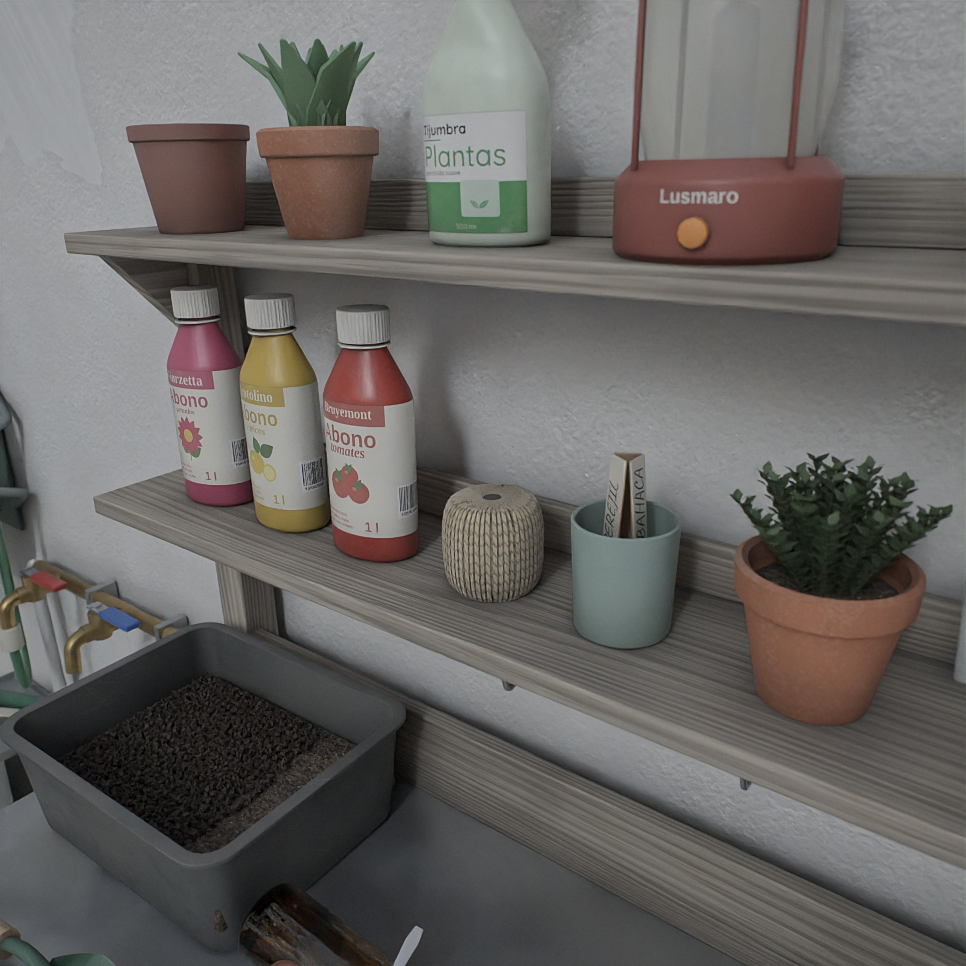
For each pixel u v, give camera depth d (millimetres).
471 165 525
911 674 524
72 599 1403
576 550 553
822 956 618
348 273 564
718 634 573
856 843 641
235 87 816
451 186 538
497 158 517
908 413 531
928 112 479
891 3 474
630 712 499
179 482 876
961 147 474
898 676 522
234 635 927
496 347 714
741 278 405
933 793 426
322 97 603
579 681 524
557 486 717
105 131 966
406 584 651
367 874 758
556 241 574
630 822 697
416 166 710
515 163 517
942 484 531
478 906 722
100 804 684
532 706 812
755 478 606
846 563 454
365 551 684
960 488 525
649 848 692
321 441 734
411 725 840
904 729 474
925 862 611
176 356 771
